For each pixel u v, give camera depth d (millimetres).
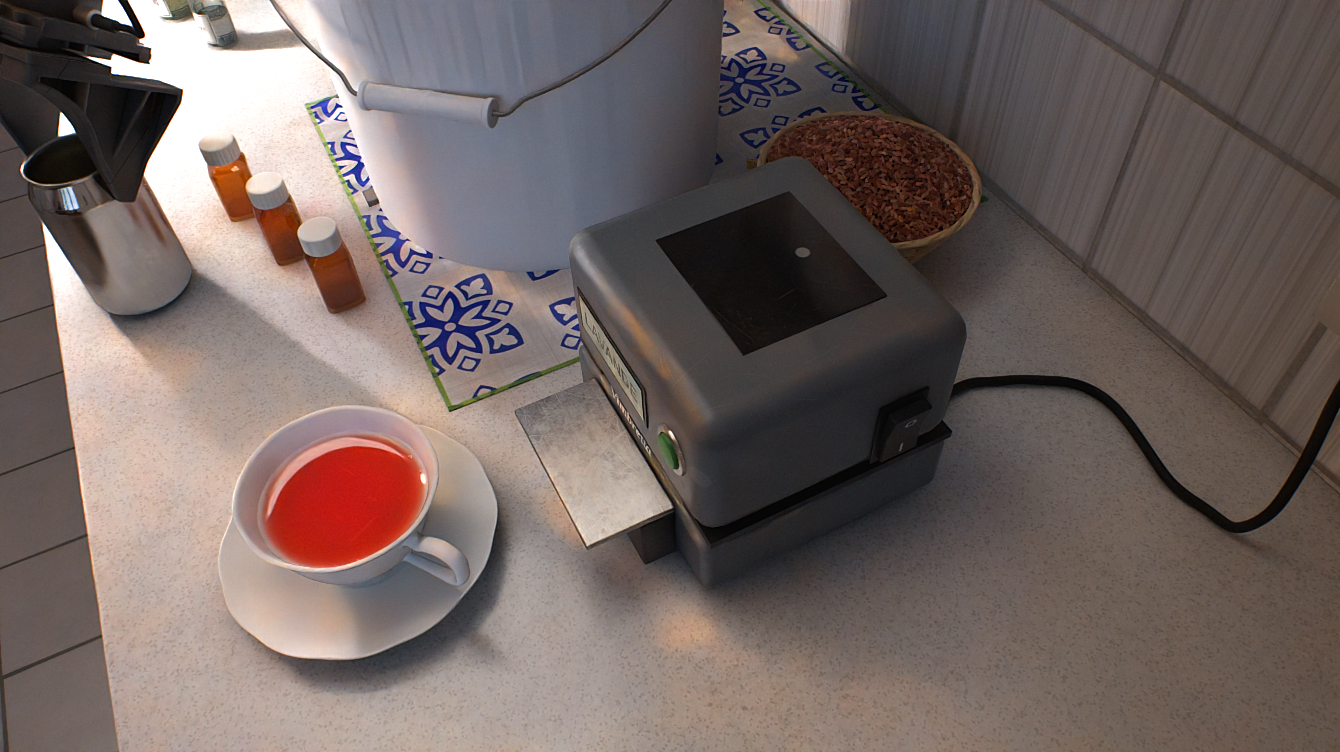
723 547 507
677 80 642
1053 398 619
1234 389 614
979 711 493
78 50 572
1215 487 573
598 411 560
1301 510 561
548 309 683
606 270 506
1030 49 664
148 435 624
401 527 515
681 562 553
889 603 533
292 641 513
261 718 504
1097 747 480
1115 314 663
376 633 517
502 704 504
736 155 786
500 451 607
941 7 730
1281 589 530
